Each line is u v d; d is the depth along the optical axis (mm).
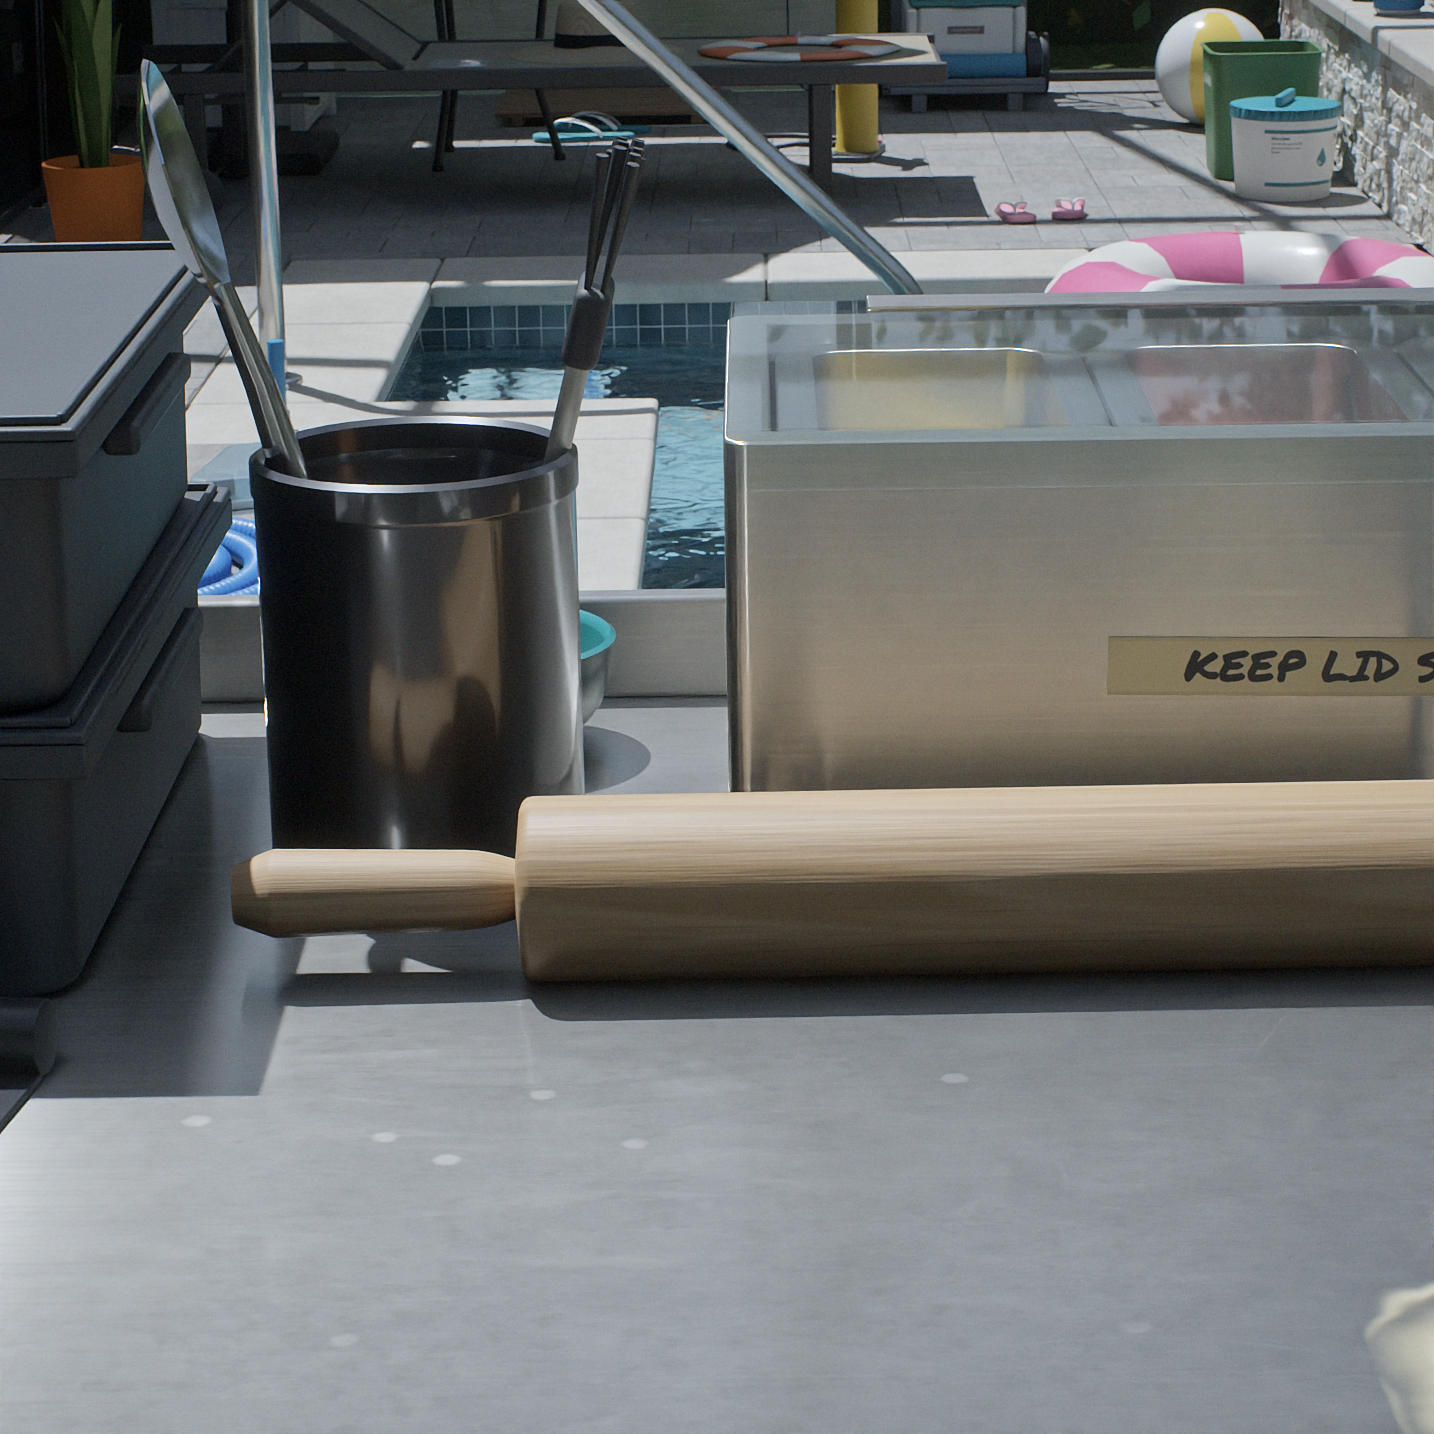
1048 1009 1070
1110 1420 827
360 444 1201
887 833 1074
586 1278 902
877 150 9058
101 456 1128
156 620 1176
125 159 7907
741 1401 839
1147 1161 964
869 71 8164
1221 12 9399
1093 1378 847
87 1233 932
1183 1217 931
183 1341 873
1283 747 1150
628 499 5602
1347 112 8631
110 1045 1055
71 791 1081
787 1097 1010
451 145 9258
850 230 6399
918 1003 1076
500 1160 972
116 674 1107
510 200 8491
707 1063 1034
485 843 1147
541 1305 888
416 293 7338
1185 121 9600
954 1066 1029
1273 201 8282
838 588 1136
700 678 1381
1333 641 1139
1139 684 1144
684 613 1374
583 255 7747
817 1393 842
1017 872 1070
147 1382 853
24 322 1182
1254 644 1140
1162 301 1304
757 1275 902
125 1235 930
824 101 8185
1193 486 1126
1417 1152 967
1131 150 9104
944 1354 860
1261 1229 923
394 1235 928
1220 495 1126
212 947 1132
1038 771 1153
